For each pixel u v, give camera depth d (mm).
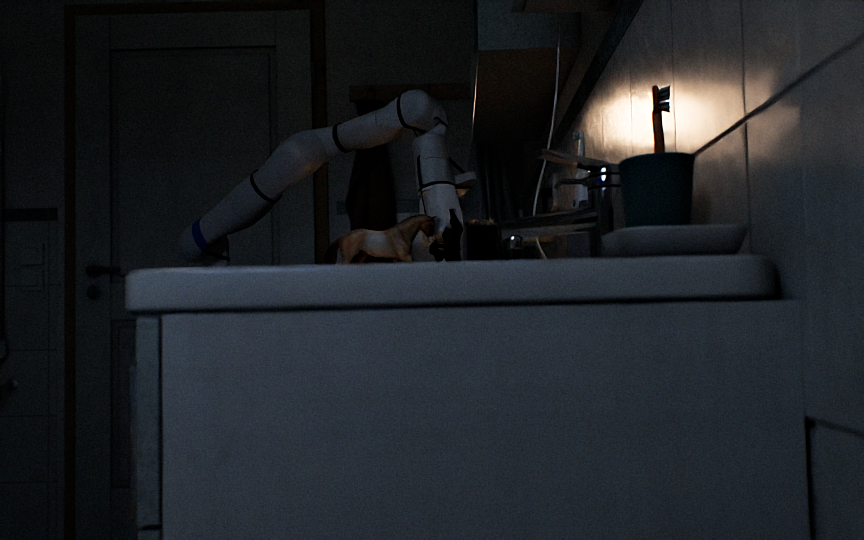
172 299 546
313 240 2755
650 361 539
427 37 2817
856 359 465
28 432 2754
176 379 542
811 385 525
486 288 543
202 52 2804
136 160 2779
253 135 2779
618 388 538
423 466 537
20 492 2744
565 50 1485
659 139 723
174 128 2783
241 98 2786
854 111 461
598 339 540
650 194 671
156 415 542
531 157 2485
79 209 2769
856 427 467
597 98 1281
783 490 534
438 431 538
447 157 1418
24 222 2791
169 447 540
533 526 534
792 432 536
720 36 688
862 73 451
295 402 541
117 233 2775
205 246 1755
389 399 540
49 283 2779
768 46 584
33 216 2791
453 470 537
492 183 2677
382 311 543
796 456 535
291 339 543
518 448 537
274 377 542
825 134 497
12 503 2742
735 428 536
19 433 2754
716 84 701
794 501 533
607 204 834
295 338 543
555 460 537
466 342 541
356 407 540
